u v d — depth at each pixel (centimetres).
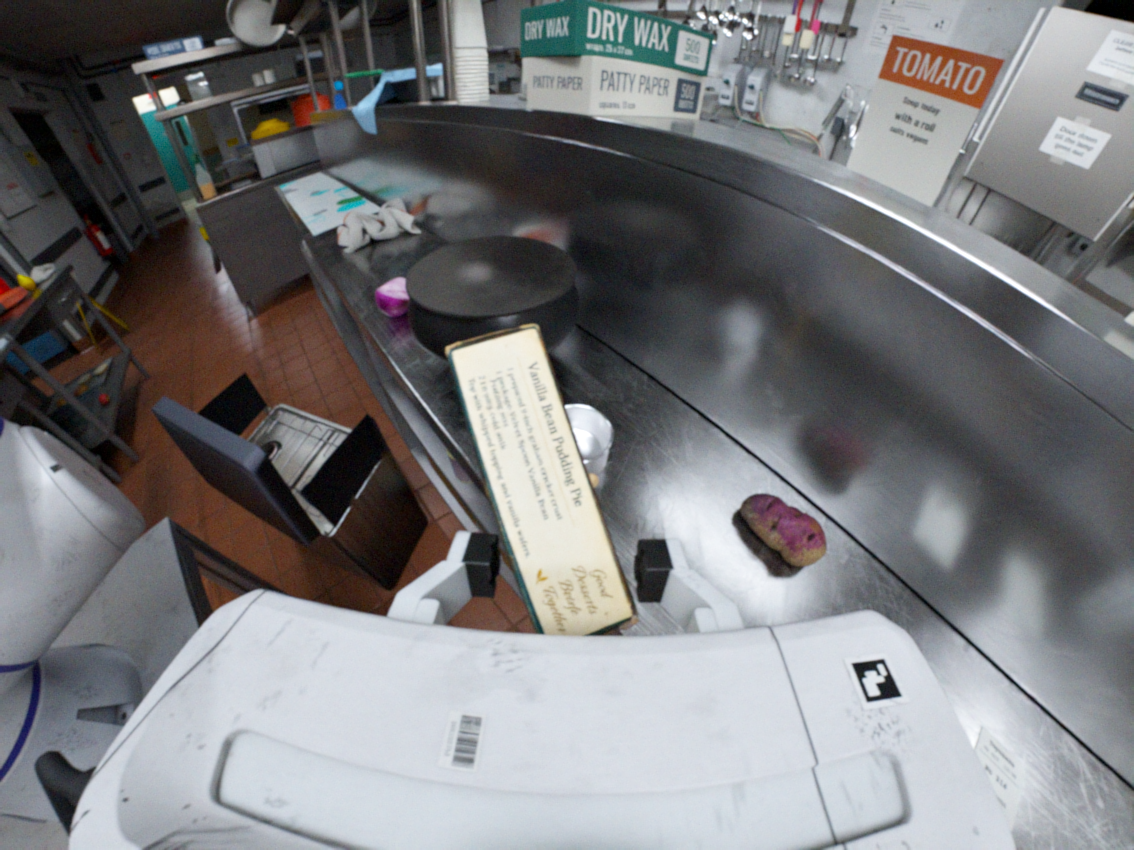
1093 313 17.2
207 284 265.5
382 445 93.7
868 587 34.6
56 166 247.7
